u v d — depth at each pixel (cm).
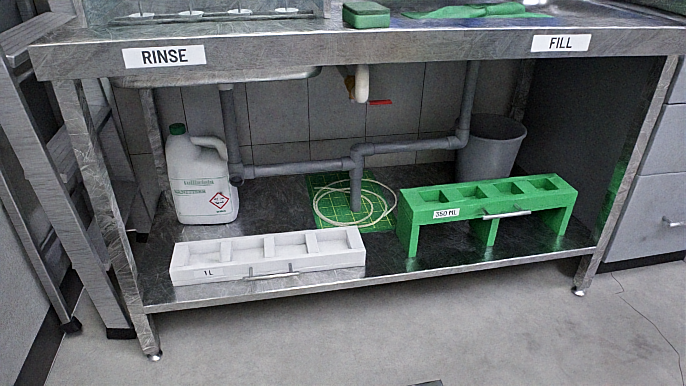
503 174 139.3
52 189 90.7
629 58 113.5
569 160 141.2
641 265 144.1
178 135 118.5
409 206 112.7
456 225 130.7
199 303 104.0
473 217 115.5
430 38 79.8
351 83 91.8
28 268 103.2
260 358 112.8
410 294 133.3
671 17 99.9
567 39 85.3
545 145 152.9
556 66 142.9
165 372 108.5
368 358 113.4
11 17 104.3
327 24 80.8
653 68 98.6
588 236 126.7
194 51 72.8
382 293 133.5
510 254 119.5
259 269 109.1
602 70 123.3
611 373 109.5
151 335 106.3
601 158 127.2
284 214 134.3
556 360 113.0
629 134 107.5
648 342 117.8
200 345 115.9
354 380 107.8
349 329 121.5
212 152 126.0
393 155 164.3
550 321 124.4
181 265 106.3
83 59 69.9
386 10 77.2
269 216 133.3
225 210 127.3
